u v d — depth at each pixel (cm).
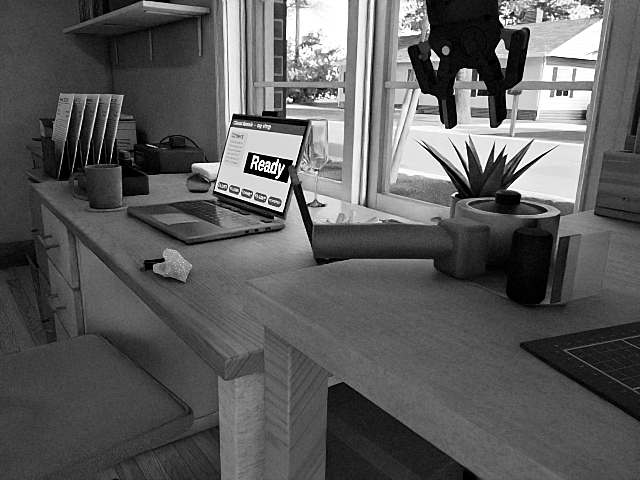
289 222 118.8
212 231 104.0
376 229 48.1
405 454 109.6
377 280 47.8
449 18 56.2
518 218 49.0
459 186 95.7
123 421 93.4
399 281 47.6
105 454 86.6
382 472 104.2
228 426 65.7
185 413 97.4
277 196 114.8
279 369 47.2
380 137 148.9
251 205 121.6
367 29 143.4
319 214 127.3
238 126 131.2
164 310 71.8
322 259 77.5
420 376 31.7
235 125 132.3
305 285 46.1
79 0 271.9
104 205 124.9
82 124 190.3
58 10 297.2
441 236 47.8
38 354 113.7
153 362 150.9
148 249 96.6
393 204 147.7
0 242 306.7
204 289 78.0
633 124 87.0
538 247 40.8
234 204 126.5
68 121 174.6
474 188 93.2
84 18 269.1
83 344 119.5
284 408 47.5
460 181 94.0
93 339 123.4
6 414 93.9
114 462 87.8
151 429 92.7
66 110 178.8
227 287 78.9
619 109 88.2
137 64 280.9
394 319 39.6
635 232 67.0
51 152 177.4
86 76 313.0
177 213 118.1
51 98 305.0
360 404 126.8
